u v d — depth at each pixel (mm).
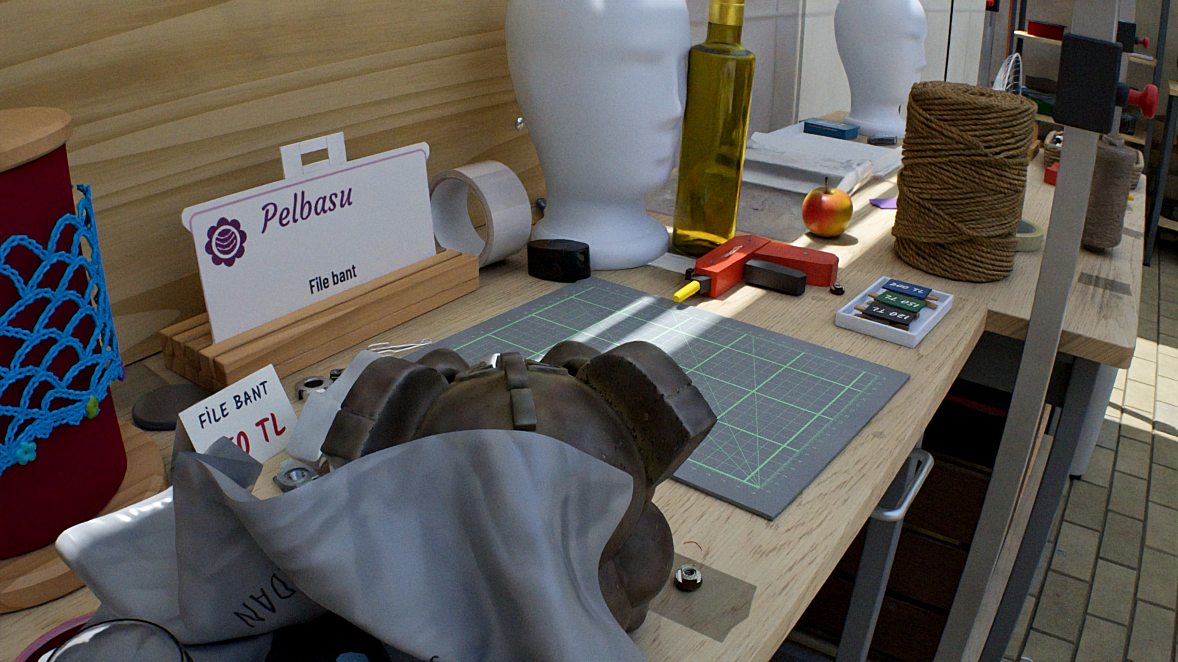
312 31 682
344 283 686
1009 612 969
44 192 366
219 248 586
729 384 608
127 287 606
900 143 1549
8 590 370
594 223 819
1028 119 834
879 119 1589
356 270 693
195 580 277
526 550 268
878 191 1223
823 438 543
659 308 728
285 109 683
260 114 665
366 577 261
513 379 317
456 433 280
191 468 255
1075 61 647
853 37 1540
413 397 315
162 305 636
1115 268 964
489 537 273
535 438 278
